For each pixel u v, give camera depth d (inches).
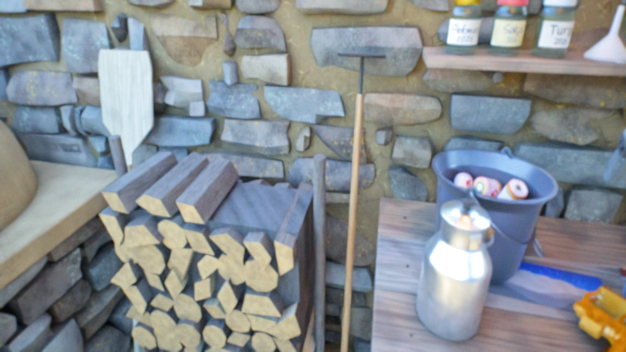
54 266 52.08
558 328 31.90
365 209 57.53
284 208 46.28
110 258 62.02
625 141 30.92
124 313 68.10
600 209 46.97
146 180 48.10
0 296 43.65
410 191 53.37
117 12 54.52
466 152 42.27
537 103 45.87
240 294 46.30
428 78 45.99
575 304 31.72
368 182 55.08
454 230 28.36
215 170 48.98
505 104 45.29
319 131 53.40
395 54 45.74
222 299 45.75
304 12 47.19
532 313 33.39
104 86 55.39
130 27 53.97
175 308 49.38
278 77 50.34
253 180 58.69
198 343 49.93
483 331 31.67
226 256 43.80
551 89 43.32
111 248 63.20
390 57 46.11
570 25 35.67
